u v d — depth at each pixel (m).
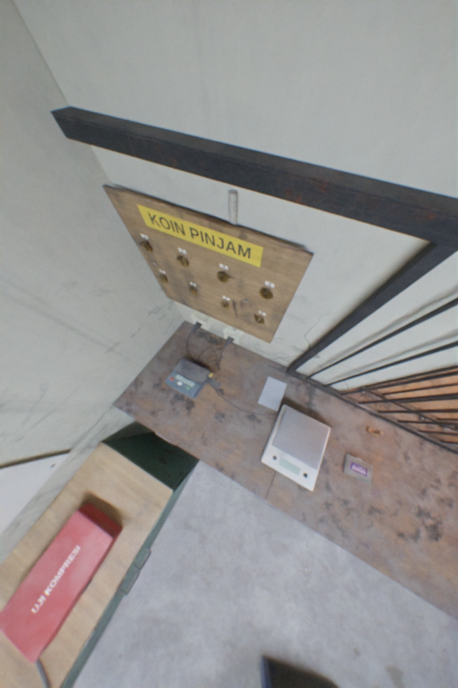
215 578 1.239
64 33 0.254
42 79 0.298
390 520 0.691
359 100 0.192
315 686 1.056
